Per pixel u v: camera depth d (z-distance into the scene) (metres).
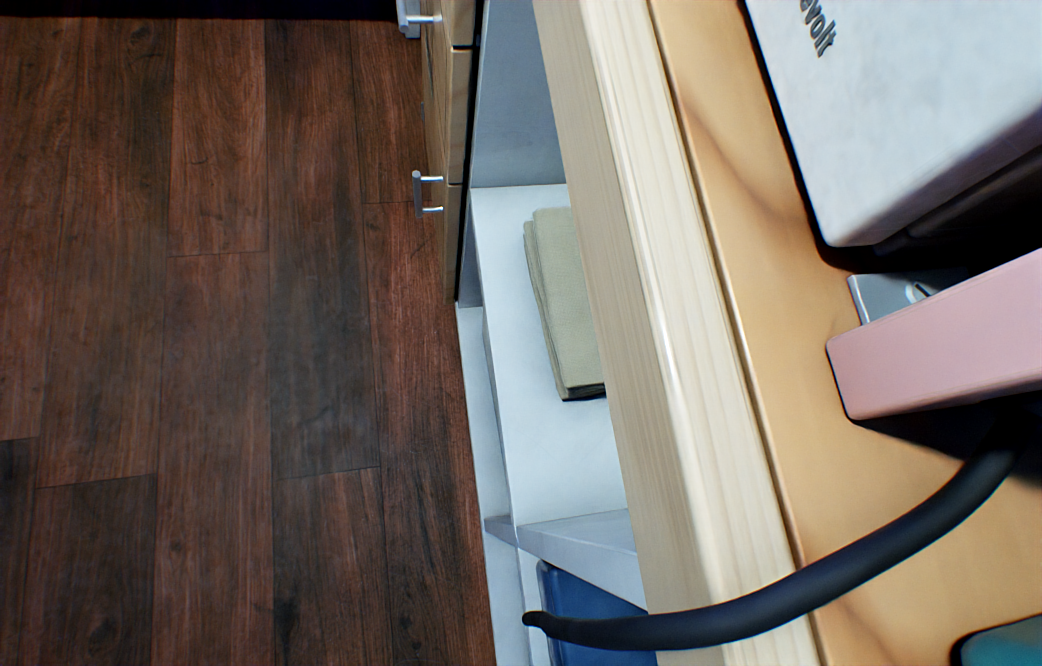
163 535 0.949
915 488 0.110
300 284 1.118
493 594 0.816
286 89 1.250
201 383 1.033
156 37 1.241
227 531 0.966
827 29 0.109
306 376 1.065
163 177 1.144
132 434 0.990
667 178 0.124
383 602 0.968
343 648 0.938
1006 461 0.102
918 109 0.092
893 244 0.119
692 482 0.104
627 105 0.128
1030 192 0.100
